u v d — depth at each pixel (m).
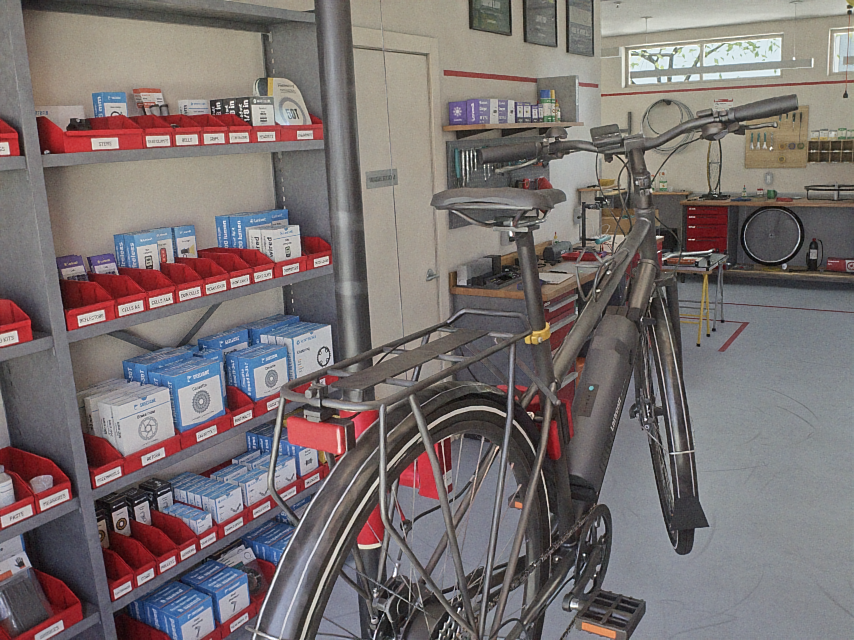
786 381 5.328
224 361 2.846
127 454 2.289
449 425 1.010
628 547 3.316
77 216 2.452
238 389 2.732
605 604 1.264
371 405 0.777
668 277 1.706
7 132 1.936
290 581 0.777
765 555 3.189
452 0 4.211
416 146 4.040
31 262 2.054
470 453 4.390
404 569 3.233
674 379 1.632
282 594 0.773
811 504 3.593
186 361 2.576
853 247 8.367
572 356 1.342
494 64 4.664
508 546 3.376
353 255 1.455
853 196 8.260
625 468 4.095
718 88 8.753
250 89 3.030
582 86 5.838
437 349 0.977
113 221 2.565
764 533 3.363
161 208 2.725
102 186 2.519
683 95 8.973
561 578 1.300
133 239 2.450
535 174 5.223
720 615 2.811
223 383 2.732
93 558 2.191
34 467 2.209
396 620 1.090
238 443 3.136
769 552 3.210
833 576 3.007
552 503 1.329
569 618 2.848
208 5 2.387
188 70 2.769
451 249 4.418
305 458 2.978
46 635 2.093
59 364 2.057
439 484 0.865
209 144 2.445
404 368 0.897
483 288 4.337
